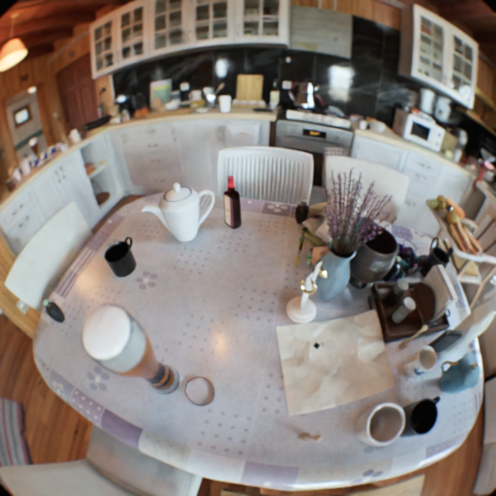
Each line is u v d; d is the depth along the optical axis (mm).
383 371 394
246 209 810
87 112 2152
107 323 215
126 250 614
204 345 458
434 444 216
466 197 1359
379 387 367
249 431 325
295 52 1441
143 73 1735
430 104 1348
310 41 1320
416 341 435
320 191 1861
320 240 691
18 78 923
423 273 589
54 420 642
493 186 1101
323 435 309
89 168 1775
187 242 689
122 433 281
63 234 676
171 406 352
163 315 507
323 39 1270
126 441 277
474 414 218
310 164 927
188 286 571
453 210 802
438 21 462
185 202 584
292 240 700
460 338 338
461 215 769
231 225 721
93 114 2181
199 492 559
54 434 567
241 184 1041
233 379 405
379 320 489
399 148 1383
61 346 400
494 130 972
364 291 559
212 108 1735
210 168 1930
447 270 594
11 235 896
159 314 508
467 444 423
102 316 219
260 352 450
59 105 1957
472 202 1345
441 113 1334
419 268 593
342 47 1281
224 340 469
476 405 235
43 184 1145
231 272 608
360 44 1194
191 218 622
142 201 858
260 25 1092
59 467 193
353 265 504
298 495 549
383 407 295
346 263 458
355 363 418
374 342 447
